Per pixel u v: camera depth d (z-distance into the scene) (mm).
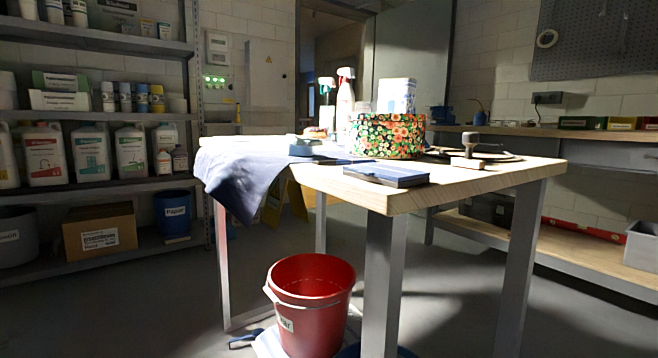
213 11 2244
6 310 1400
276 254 2024
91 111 1708
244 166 587
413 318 1394
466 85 2474
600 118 1778
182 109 2002
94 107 1932
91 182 1633
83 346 1188
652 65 1607
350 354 879
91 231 1688
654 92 1623
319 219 1486
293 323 884
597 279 1422
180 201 2016
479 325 1353
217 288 1606
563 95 1943
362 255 2034
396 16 2853
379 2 3142
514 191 2239
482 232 1855
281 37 2587
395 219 400
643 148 1253
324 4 2822
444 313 1433
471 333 1301
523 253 725
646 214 1687
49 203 1881
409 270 1840
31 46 1726
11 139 1544
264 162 586
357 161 560
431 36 2543
